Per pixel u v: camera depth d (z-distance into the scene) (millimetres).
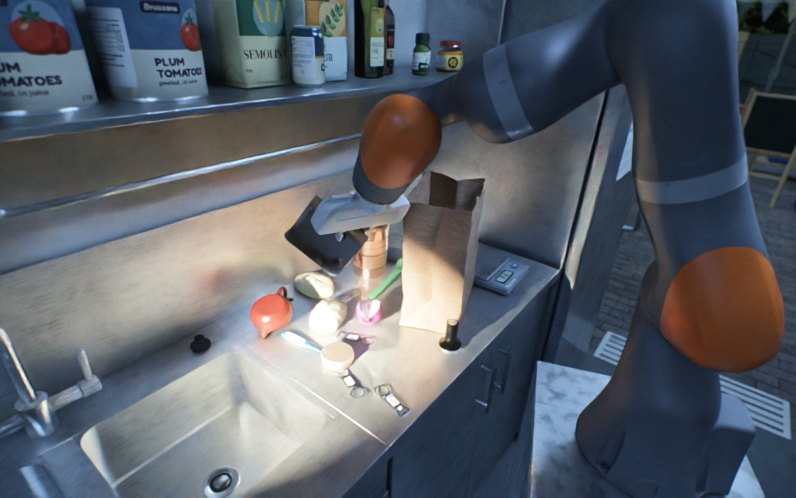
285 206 1215
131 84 682
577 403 973
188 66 713
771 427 2077
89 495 729
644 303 746
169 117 648
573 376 1049
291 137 1173
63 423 851
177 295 1040
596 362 2426
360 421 888
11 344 746
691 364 747
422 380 998
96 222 864
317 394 947
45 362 859
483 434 1452
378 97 1392
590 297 1852
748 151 5035
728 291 584
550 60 575
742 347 593
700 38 460
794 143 4738
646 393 749
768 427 2077
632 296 3072
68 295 854
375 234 1301
